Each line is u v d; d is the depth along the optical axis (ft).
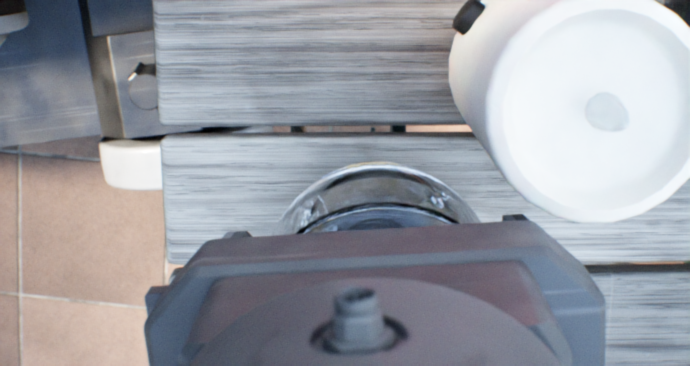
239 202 1.186
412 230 0.772
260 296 0.668
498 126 0.822
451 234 0.754
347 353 0.430
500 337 0.477
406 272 0.696
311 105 1.153
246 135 1.183
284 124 1.162
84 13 2.869
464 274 0.682
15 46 2.944
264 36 1.129
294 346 0.443
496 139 0.827
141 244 3.719
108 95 2.892
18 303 3.791
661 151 0.853
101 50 2.849
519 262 0.701
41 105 2.998
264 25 1.126
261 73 1.142
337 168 1.175
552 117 0.848
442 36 1.130
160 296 0.780
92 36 2.869
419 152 1.170
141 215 3.685
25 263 3.740
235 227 1.196
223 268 0.718
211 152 1.169
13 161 3.623
